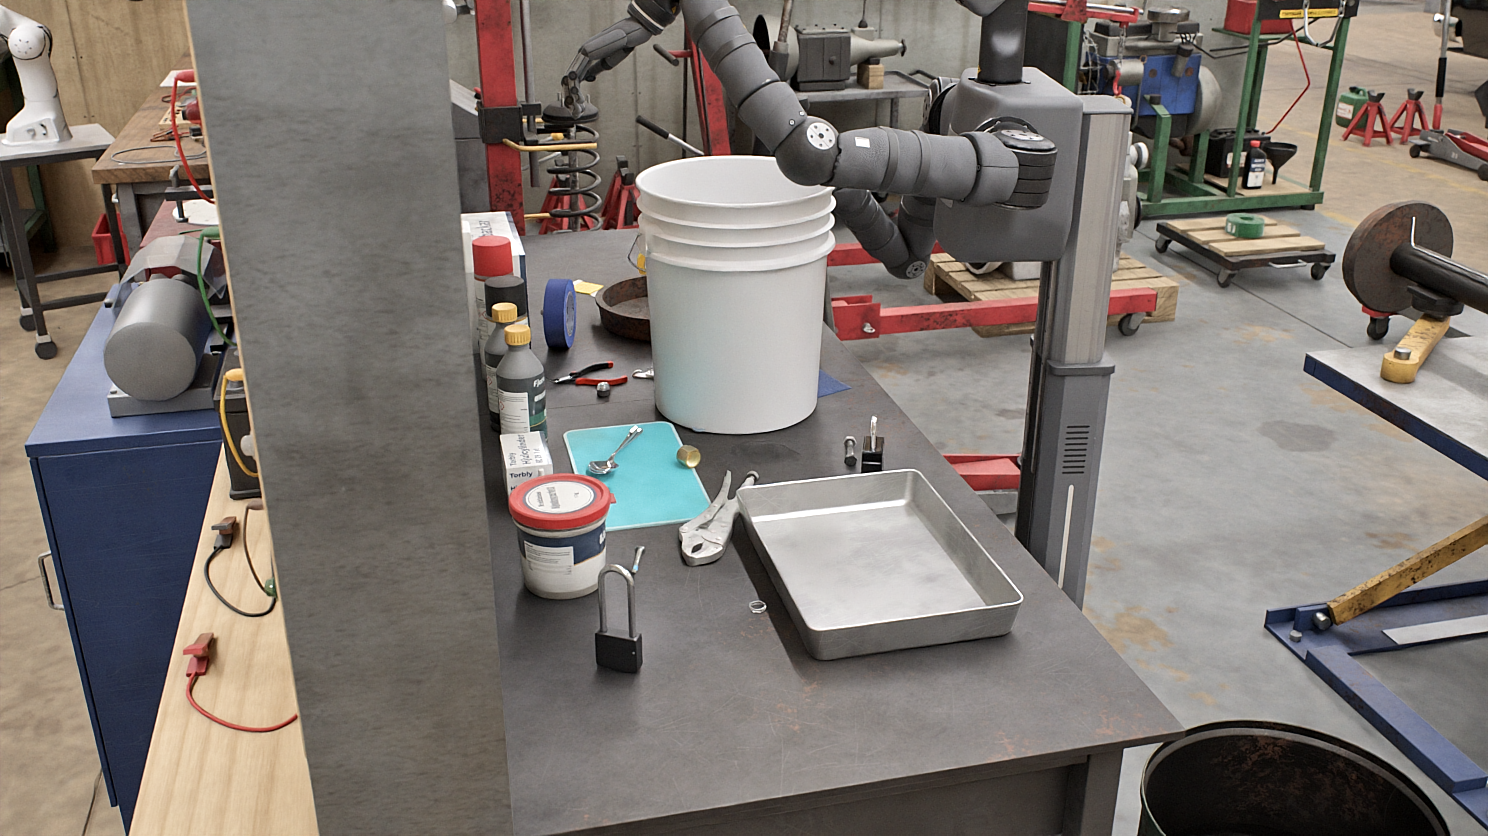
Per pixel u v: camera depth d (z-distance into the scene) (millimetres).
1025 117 2052
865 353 4902
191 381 2308
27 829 2593
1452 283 3040
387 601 1039
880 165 1881
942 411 4426
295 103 880
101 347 2632
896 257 2580
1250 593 3394
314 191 905
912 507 1861
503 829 1152
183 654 1525
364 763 1092
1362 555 3571
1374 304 3269
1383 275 3242
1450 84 9884
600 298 2517
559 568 1625
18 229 4625
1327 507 3818
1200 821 1989
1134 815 2638
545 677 1500
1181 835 1995
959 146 1927
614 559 1738
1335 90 6480
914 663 1527
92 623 2380
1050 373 2320
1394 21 12931
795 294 2016
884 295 5495
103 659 2412
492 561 1733
